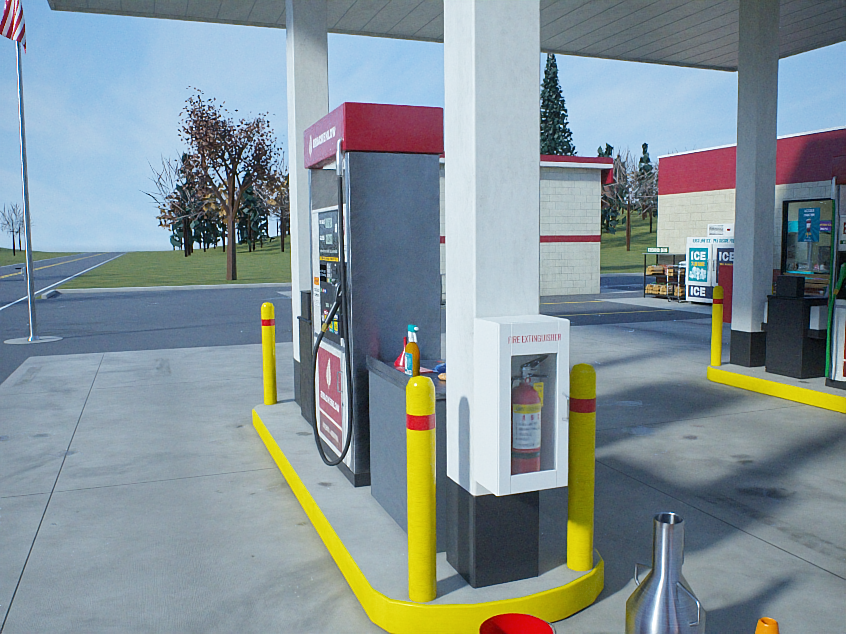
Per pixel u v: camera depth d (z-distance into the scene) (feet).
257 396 24.886
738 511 13.941
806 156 50.207
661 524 8.488
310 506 13.593
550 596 9.863
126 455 18.019
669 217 63.908
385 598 9.734
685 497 14.754
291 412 20.375
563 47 37.945
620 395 24.524
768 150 26.153
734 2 30.596
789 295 24.648
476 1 9.200
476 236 9.487
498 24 9.333
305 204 20.455
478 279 9.552
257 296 70.868
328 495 13.673
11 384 27.249
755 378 24.782
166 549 12.449
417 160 13.947
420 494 9.420
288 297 69.220
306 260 20.606
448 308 10.370
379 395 12.897
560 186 68.122
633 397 24.190
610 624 9.890
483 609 9.527
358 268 13.727
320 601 10.621
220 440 19.367
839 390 22.503
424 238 14.138
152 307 59.789
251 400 24.262
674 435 19.445
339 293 14.127
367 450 14.111
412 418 9.354
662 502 14.494
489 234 9.550
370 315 13.892
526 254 9.768
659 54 39.407
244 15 32.013
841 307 22.534
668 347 35.243
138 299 68.509
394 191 13.841
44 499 14.893
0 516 13.942
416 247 14.096
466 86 9.472
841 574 11.214
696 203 60.667
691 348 34.845
